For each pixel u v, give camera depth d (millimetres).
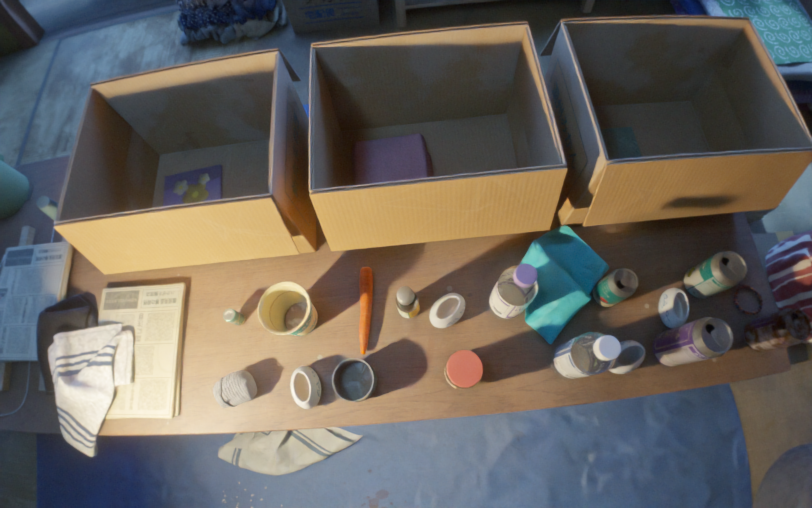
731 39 772
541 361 791
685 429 1223
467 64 820
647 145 928
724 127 856
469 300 839
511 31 749
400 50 774
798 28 1378
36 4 2174
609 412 1259
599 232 870
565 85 759
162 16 1988
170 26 1955
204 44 1889
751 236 845
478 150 949
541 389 775
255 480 1254
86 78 1886
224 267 896
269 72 795
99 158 778
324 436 1270
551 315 787
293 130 804
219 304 869
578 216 826
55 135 1780
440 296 846
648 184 671
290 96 804
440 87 877
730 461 1178
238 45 1868
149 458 1290
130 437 1314
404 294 730
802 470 1017
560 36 750
